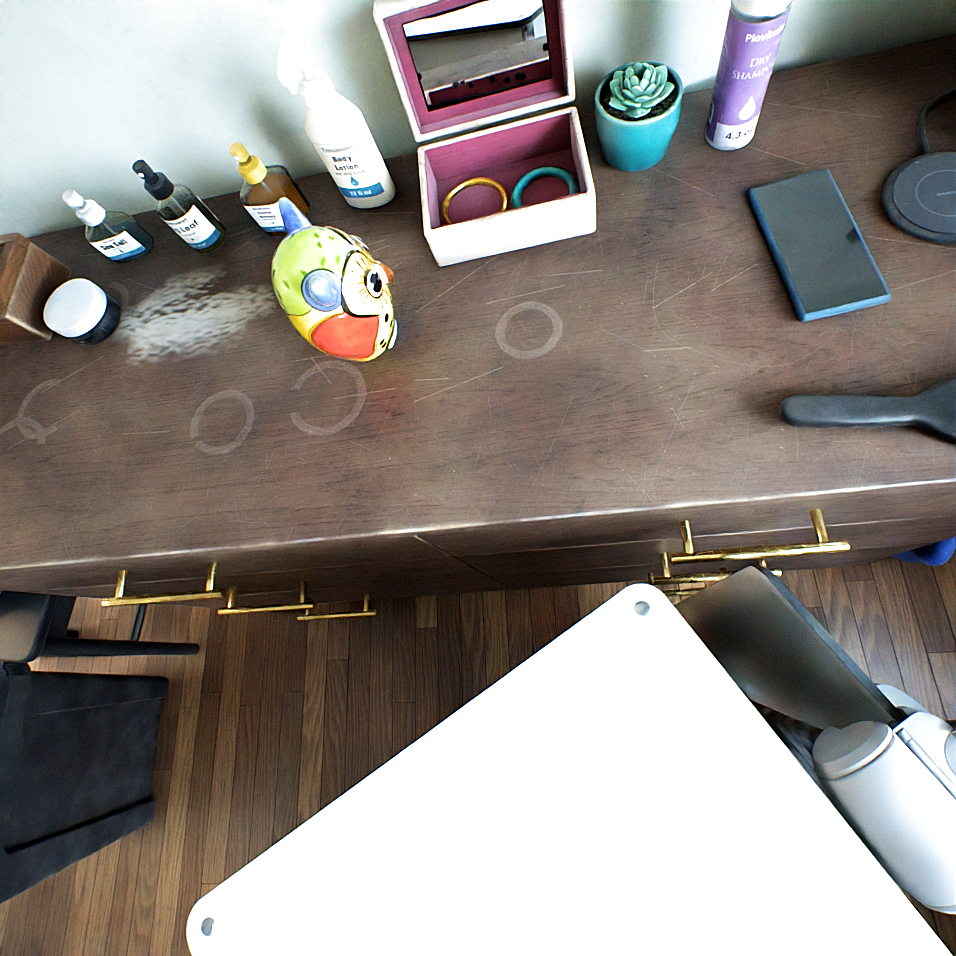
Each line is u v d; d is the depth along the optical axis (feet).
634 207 1.848
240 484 1.817
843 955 1.112
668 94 1.693
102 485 1.932
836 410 1.445
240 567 2.367
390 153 2.220
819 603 3.845
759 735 1.260
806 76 1.875
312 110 1.724
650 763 1.286
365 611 3.597
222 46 1.803
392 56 1.674
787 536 2.299
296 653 4.500
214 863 4.114
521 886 1.261
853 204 1.688
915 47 1.823
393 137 2.152
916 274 1.578
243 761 4.310
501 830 1.304
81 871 4.295
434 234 1.781
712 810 1.233
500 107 1.856
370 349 1.726
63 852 3.546
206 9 1.698
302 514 1.735
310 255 1.471
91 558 1.845
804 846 1.179
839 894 1.143
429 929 1.270
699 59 1.920
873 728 1.226
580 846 1.262
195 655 4.676
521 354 1.757
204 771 4.347
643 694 1.334
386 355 1.862
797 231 1.661
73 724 3.780
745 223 1.743
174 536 1.806
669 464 1.549
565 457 1.618
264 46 1.809
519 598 4.276
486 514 1.612
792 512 1.843
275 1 1.687
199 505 1.824
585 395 1.667
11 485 2.018
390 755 4.103
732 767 1.251
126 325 2.158
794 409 1.469
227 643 4.651
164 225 2.298
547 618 4.186
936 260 1.579
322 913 1.325
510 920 1.244
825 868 1.161
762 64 1.572
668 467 1.547
